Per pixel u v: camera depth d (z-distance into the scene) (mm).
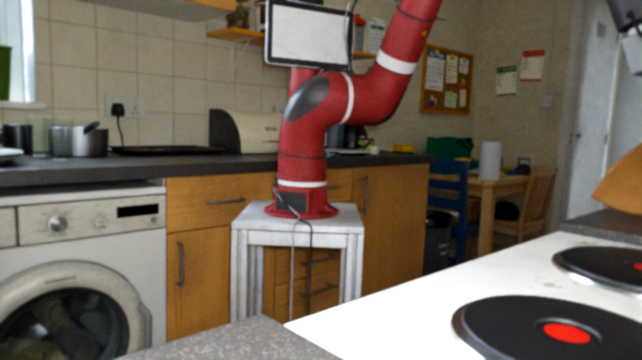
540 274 494
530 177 2849
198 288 1494
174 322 1450
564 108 3144
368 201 2043
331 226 1140
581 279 476
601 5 3387
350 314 372
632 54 728
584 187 3599
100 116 1779
